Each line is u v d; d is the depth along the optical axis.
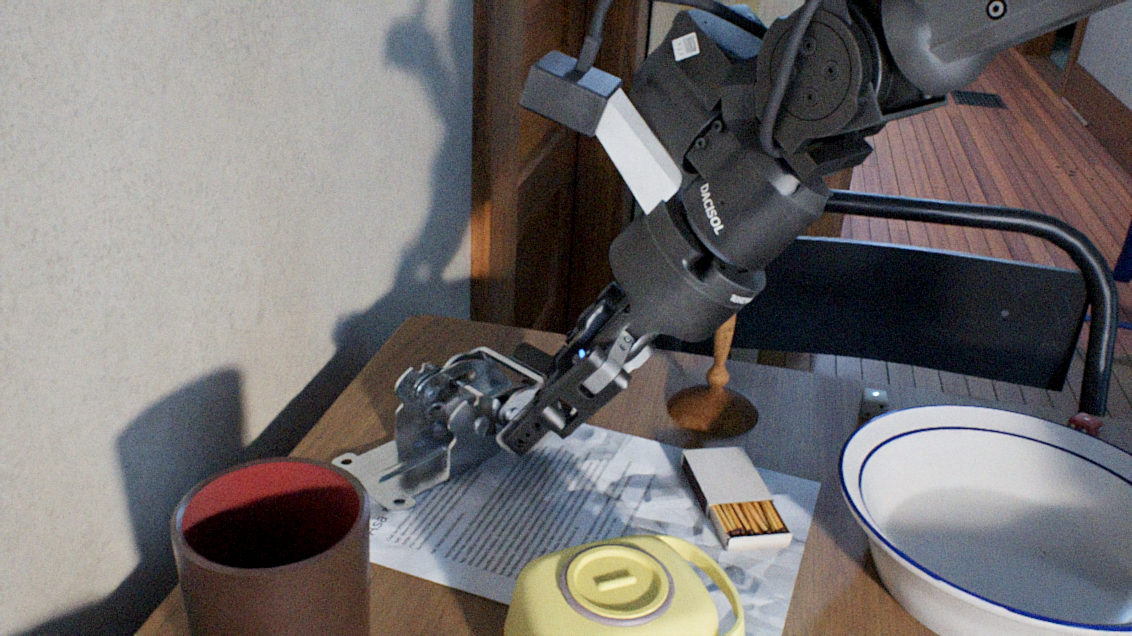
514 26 1.015
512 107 1.053
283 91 0.605
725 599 0.495
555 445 0.609
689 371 0.703
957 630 0.468
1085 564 0.518
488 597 0.488
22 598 0.443
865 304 0.967
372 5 0.714
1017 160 3.848
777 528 0.534
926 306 0.955
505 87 1.015
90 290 0.457
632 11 1.816
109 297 0.471
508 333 0.741
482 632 0.469
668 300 0.517
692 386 0.668
